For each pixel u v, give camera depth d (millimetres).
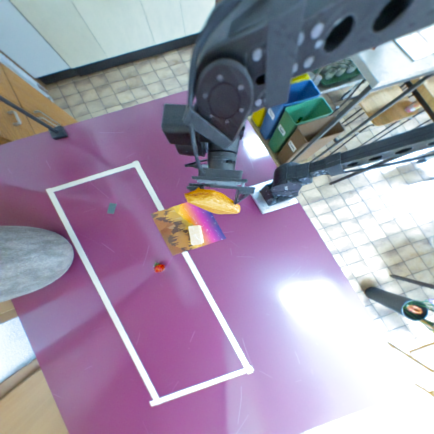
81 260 464
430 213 1308
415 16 74
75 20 1072
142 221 474
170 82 1415
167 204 479
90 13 1063
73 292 455
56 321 448
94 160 492
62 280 458
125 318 449
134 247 467
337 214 1307
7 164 490
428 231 1295
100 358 439
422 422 1166
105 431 423
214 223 472
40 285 372
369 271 1265
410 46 482
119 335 445
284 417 426
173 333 445
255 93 111
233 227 473
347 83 1197
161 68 1429
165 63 1432
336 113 1389
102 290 456
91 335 445
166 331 446
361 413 1171
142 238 470
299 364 438
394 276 1221
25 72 1248
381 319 1232
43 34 1088
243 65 92
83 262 463
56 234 426
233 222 474
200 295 455
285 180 290
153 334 445
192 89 105
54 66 1269
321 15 75
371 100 921
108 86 1411
